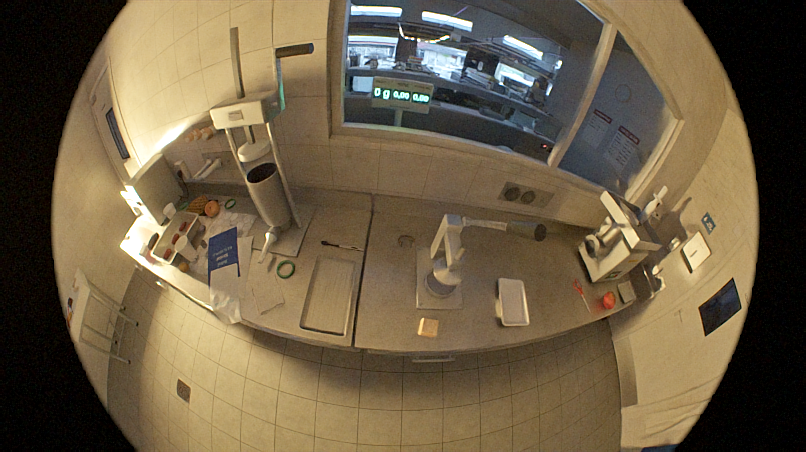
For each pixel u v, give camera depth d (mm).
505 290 742
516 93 8960
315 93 538
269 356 1038
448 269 622
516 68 12656
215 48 309
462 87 2393
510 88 10082
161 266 475
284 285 629
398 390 1070
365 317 613
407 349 559
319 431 752
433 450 748
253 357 989
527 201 860
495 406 991
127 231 759
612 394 796
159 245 497
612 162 1678
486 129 2721
